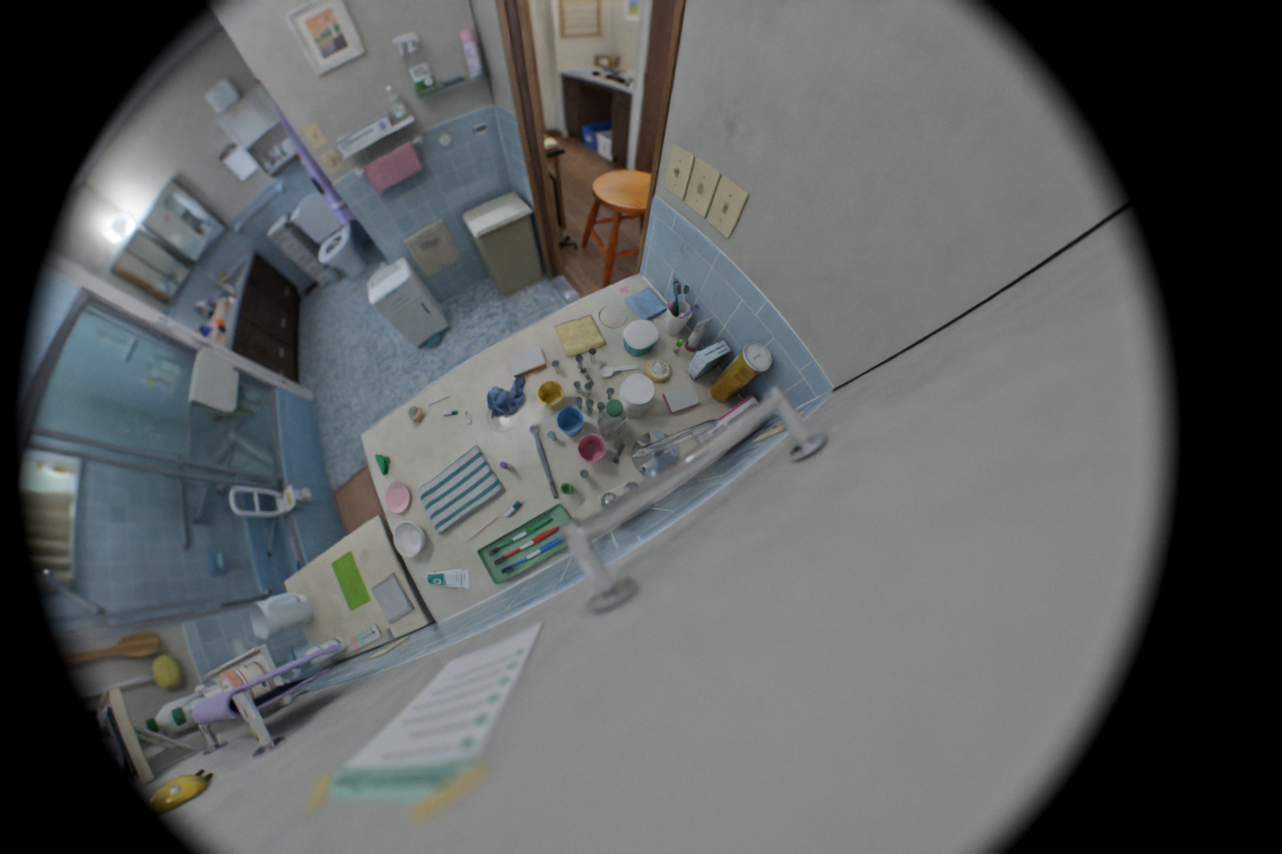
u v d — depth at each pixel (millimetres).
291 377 1570
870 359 336
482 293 1843
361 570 667
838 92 128
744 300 535
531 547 651
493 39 435
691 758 52
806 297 396
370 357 1742
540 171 1063
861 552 88
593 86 1588
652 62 1017
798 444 265
